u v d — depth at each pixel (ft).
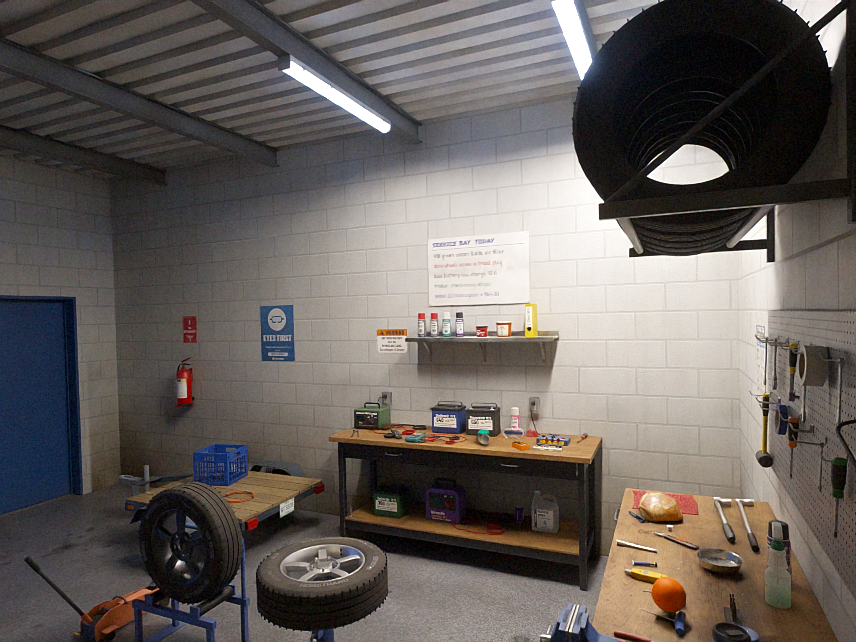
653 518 7.984
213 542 9.513
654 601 5.545
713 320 12.458
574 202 13.642
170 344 19.505
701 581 6.254
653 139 7.753
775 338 7.264
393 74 12.097
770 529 6.228
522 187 14.167
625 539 7.447
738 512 8.324
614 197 4.975
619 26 10.285
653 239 6.743
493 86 13.026
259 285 17.786
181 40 10.404
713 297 12.445
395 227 15.704
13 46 10.396
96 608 10.821
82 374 19.467
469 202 14.769
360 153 16.107
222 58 11.328
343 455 14.387
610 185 5.444
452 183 14.954
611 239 13.309
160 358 19.730
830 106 5.117
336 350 16.643
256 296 17.850
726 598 5.875
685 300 12.682
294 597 7.909
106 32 10.051
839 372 4.483
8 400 17.755
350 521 14.349
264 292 17.710
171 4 9.253
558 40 10.760
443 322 14.614
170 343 19.504
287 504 14.477
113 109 12.338
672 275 12.779
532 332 13.411
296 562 8.998
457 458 13.021
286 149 17.194
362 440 13.871
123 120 14.513
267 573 8.483
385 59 11.379
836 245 5.000
